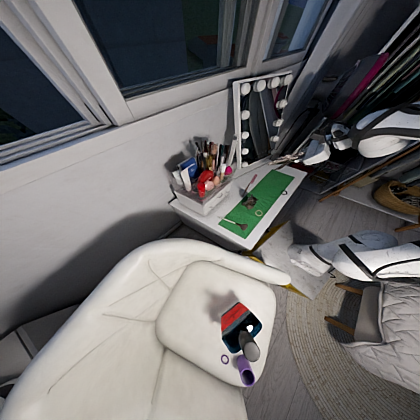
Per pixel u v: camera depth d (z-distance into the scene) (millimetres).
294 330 805
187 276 592
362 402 658
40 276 447
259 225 653
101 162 346
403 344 497
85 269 608
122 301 322
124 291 311
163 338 479
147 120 357
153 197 623
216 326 488
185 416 311
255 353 300
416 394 674
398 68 611
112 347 331
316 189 1450
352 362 734
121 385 314
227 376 422
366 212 1308
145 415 297
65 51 213
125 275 311
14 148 279
